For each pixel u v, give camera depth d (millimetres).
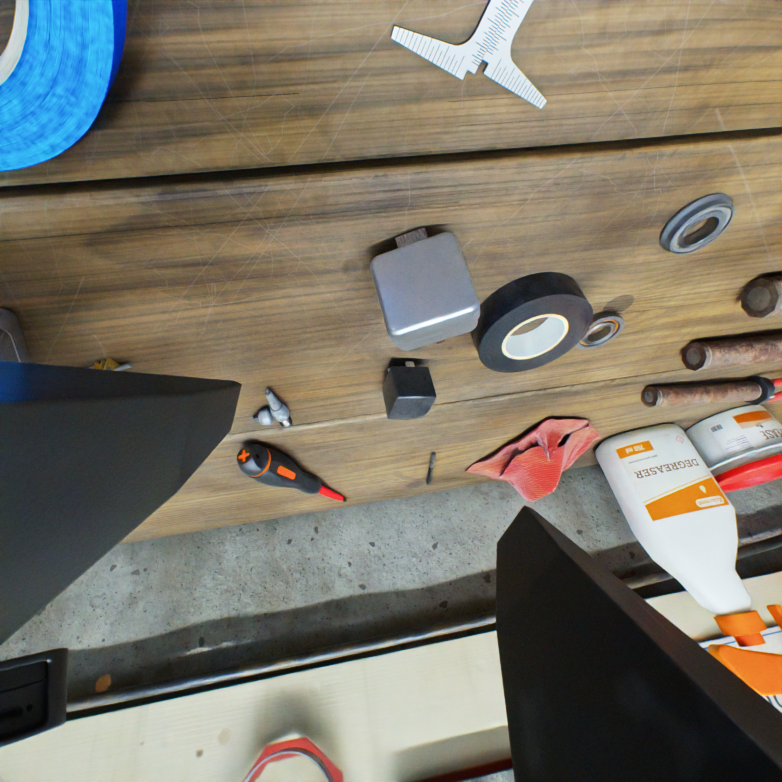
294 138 148
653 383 376
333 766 376
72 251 170
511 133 160
